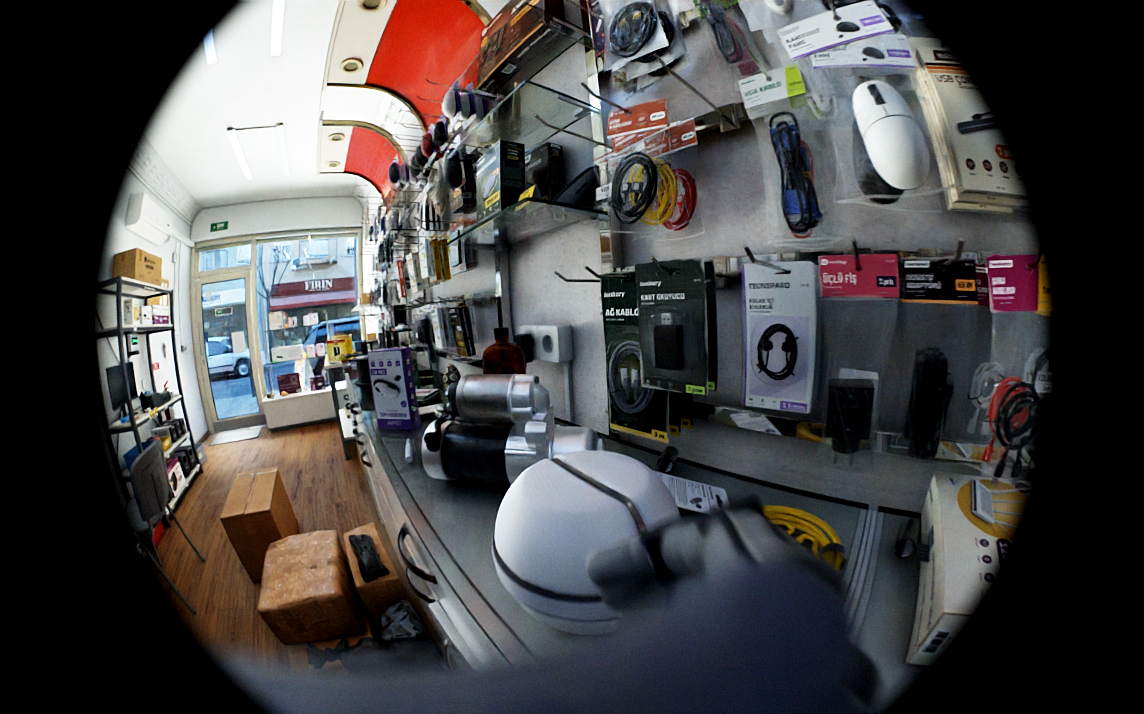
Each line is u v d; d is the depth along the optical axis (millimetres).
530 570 185
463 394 435
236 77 894
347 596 786
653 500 210
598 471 244
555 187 680
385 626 702
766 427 421
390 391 696
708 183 460
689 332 356
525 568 187
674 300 363
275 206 3069
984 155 94
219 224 2520
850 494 337
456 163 826
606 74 563
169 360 1791
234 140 1505
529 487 226
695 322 348
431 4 717
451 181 841
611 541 182
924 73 113
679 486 398
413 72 1088
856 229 307
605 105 566
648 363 402
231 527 876
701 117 420
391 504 621
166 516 884
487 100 867
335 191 3479
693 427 543
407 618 738
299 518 1583
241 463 2134
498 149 594
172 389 1798
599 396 712
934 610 82
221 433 2757
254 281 3078
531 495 217
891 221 267
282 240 3378
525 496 217
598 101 557
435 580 362
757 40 323
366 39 805
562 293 764
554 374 825
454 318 966
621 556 69
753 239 424
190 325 2402
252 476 1290
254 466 2141
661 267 352
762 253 417
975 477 165
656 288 377
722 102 405
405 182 1304
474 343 1067
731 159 422
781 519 300
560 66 660
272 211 3052
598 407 719
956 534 121
